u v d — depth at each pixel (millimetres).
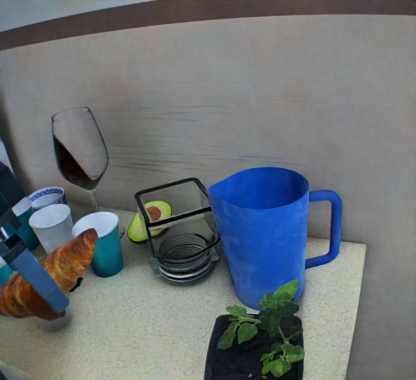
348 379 804
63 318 507
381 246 612
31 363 453
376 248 617
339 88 518
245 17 519
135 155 718
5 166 281
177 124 649
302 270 502
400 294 642
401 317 665
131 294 565
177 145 670
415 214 562
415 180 537
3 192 284
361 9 456
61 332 502
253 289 492
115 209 800
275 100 564
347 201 597
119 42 613
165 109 644
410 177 538
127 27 594
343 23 474
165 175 713
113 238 580
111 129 710
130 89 650
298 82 537
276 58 532
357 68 495
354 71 499
